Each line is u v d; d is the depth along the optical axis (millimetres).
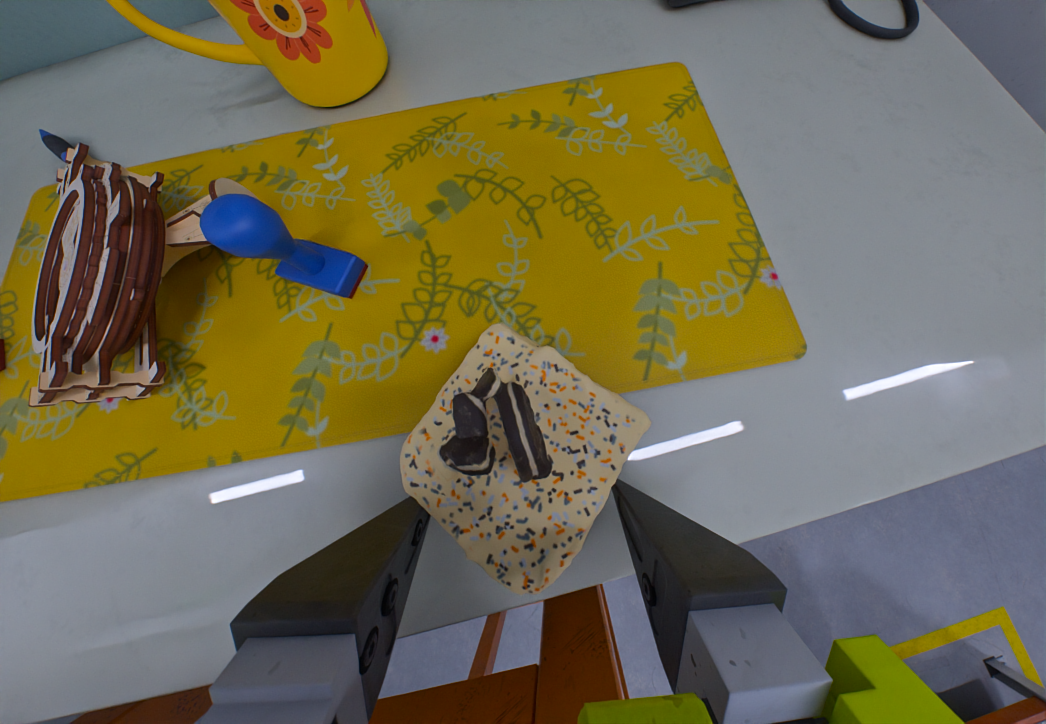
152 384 138
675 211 169
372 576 69
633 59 204
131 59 232
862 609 837
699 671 61
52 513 143
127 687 122
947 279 154
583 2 222
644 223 168
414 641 868
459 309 159
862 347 146
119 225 124
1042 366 140
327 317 161
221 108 211
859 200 168
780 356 145
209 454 145
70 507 143
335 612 60
